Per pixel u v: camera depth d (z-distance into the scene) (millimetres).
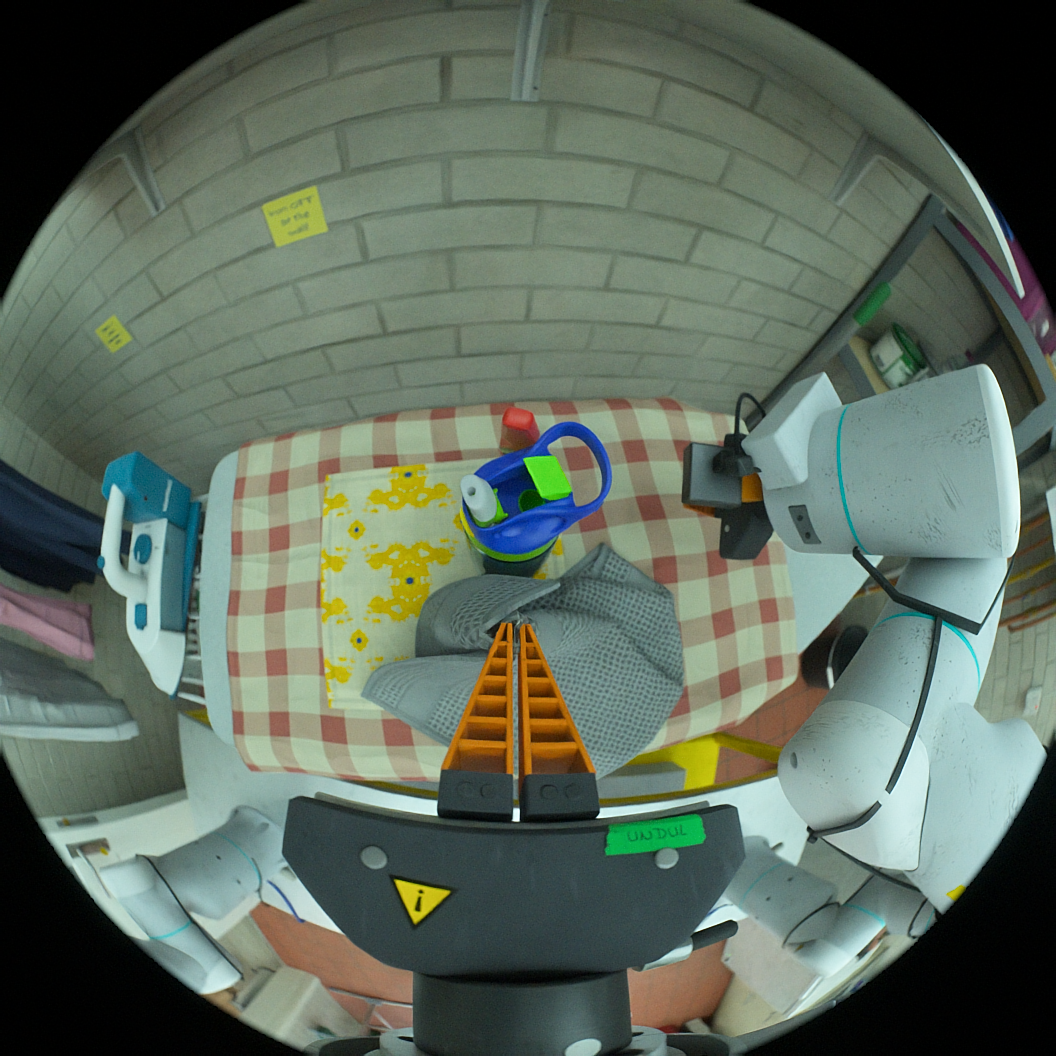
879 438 127
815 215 283
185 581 344
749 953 527
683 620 379
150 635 272
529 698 111
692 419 451
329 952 643
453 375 665
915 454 103
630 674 340
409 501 395
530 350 626
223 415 600
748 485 249
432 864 55
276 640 339
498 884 52
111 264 152
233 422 633
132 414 462
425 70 135
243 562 359
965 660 68
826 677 1048
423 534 386
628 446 435
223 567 356
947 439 82
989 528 63
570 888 52
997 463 51
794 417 183
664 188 311
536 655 133
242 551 362
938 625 88
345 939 709
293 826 54
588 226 382
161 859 136
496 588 217
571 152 269
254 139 141
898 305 390
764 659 369
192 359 428
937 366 400
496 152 265
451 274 443
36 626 124
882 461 126
